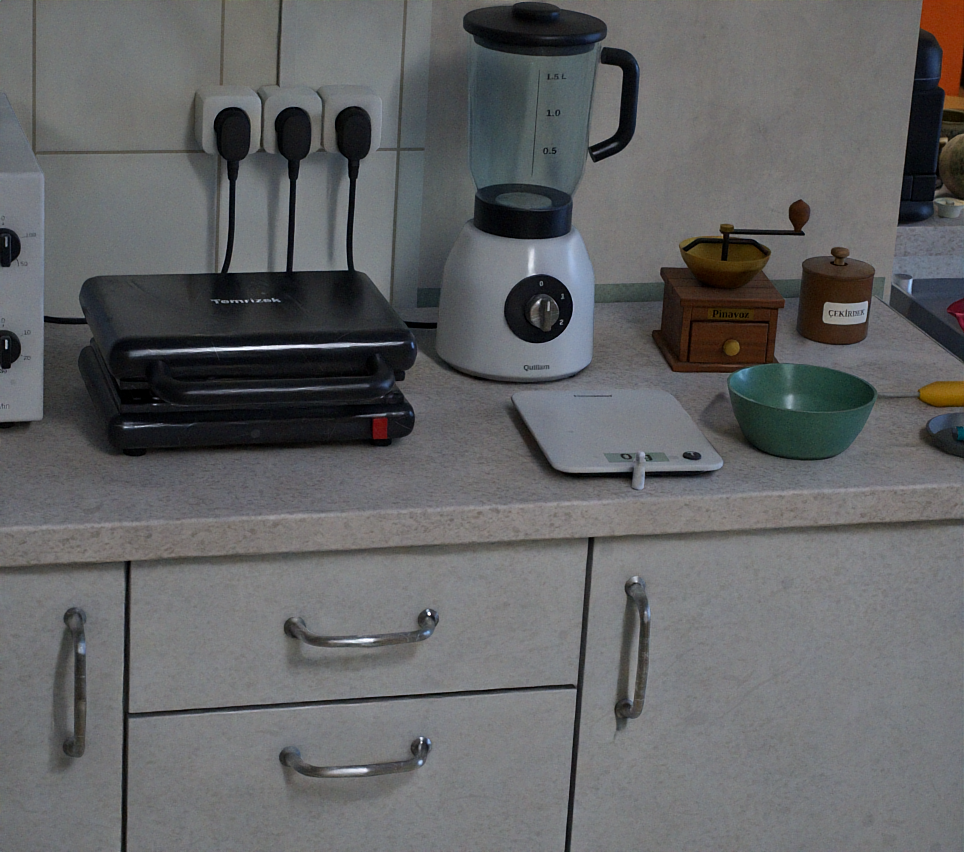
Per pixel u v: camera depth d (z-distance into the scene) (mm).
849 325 3053
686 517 2602
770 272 3214
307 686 2577
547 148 2796
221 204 3005
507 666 2628
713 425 2786
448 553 2569
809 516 2638
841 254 3054
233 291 2710
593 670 2655
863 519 2655
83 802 2556
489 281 2834
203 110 2916
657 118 3109
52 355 2868
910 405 2882
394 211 3062
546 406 2755
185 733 2560
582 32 2766
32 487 2515
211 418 2596
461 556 2574
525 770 2673
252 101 2926
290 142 2930
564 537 2574
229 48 2948
